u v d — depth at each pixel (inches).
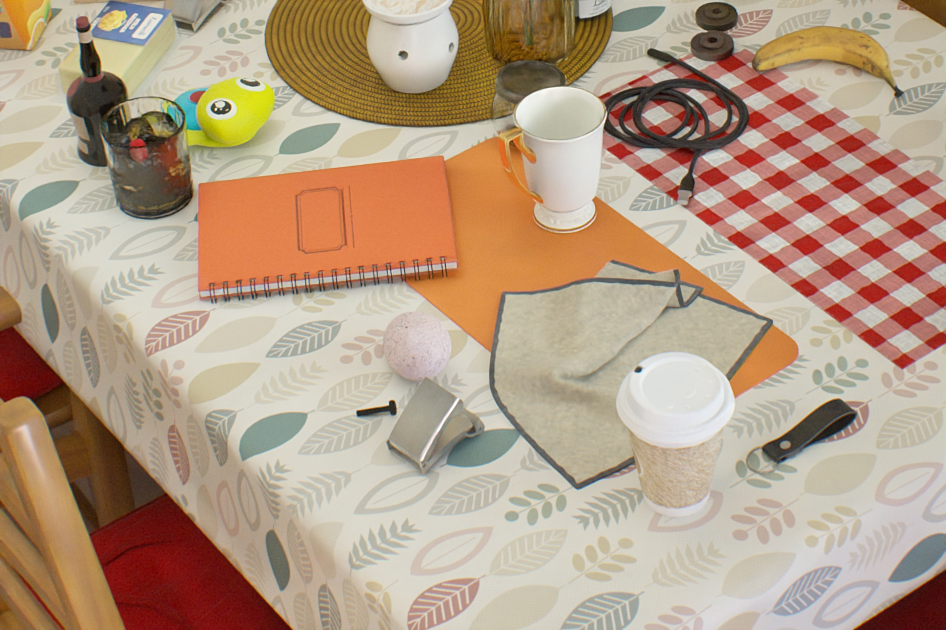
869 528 77.78
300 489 80.00
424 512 78.80
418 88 97.60
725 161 93.56
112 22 101.05
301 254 89.23
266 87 95.94
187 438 86.19
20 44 102.24
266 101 95.44
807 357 84.09
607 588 75.58
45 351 96.00
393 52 96.40
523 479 79.92
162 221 92.32
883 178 92.12
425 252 88.81
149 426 89.21
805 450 80.24
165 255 90.55
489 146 95.11
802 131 94.86
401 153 95.16
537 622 74.50
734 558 76.28
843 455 79.87
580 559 76.75
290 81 99.23
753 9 102.13
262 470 81.13
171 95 99.22
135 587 92.42
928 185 91.60
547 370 82.52
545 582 75.98
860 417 81.38
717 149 94.21
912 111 95.59
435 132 96.18
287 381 84.42
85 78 93.83
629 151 94.42
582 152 87.99
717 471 79.71
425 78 97.12
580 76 98.61
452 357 85.14
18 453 70.90
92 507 110.79
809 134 94.68
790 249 88.96
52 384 103.37
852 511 77.75
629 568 76.26
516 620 74.61
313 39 101.74
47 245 92.00
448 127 96.41
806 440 80.05
